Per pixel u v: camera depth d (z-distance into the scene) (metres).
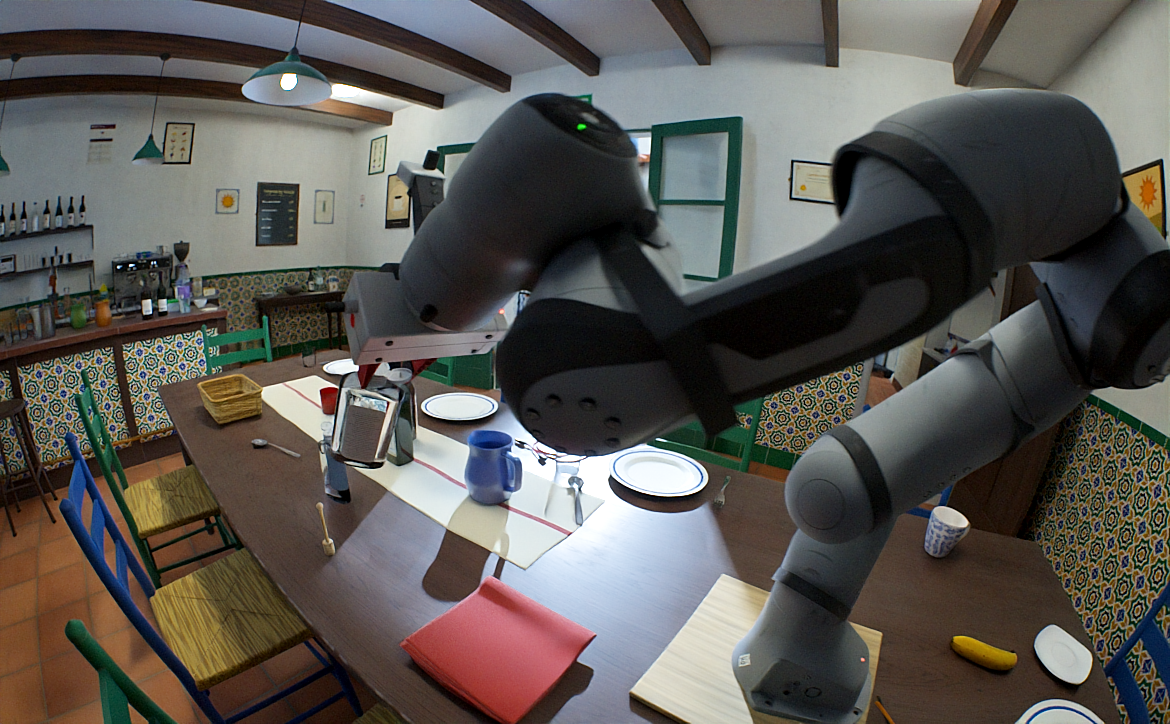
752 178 2.521
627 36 2.448
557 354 0.196
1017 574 0.565
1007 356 0.237
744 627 0.572
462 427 1.312
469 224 0.242
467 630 0.541
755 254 2.627
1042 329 0.206
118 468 1.042
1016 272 1.594
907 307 0.153
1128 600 0.467
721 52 2.387
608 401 0.199
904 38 1.550
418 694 0.442
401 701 0.426
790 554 0.447
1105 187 0.092
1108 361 0.127
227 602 0.788
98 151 2.193
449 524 0.827
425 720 0.405
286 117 3.888
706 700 0.445
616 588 0.684
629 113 2.863
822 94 2.118
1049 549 1.124
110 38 1.160
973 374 0.267
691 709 0.433
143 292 1.853
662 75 2.656
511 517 0.874
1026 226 0.130
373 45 2.518
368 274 0.320
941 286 0.143
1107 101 0.637
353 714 0.940
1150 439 0.575
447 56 2.699
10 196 1.473
